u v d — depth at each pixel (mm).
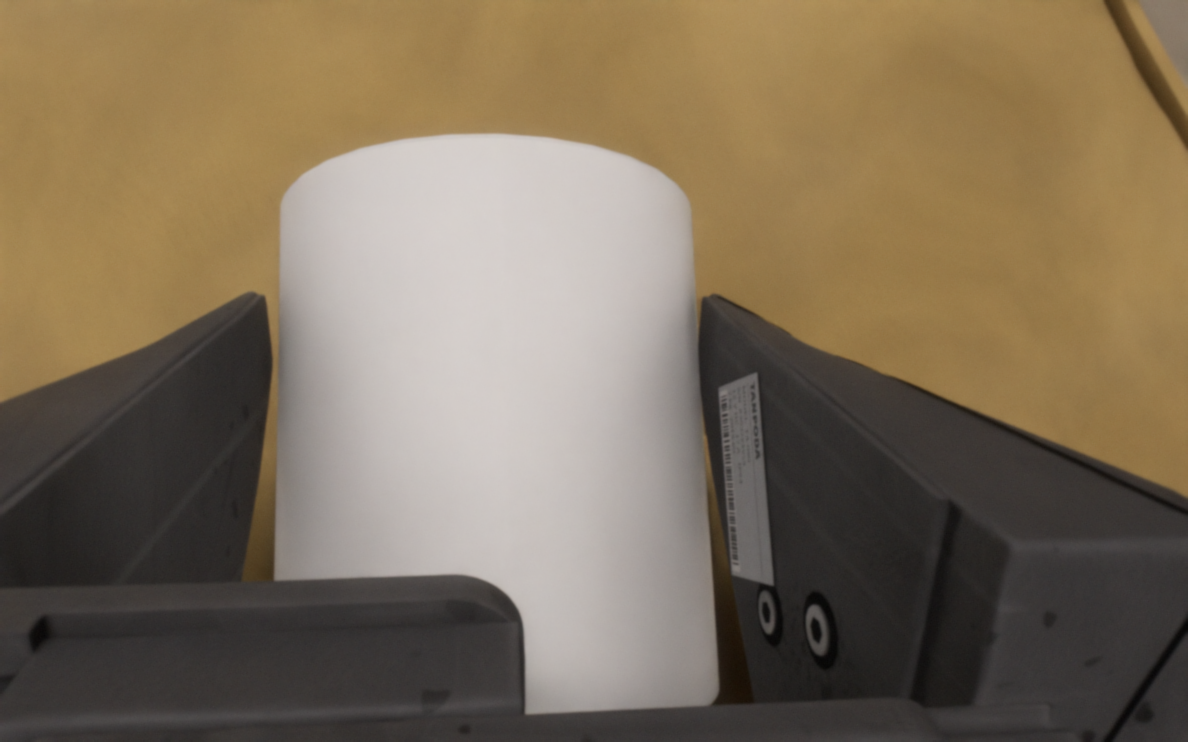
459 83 186
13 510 66
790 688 103
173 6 180
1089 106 210
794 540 100
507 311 110
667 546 117
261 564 167
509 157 114
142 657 51
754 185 191
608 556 110
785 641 104
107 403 84
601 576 109
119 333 170
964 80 202
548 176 115
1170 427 198
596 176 118
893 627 79
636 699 109
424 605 55
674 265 128
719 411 126
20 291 168
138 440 86
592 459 111
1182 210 209
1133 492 72
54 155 173
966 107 201
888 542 79
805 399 96
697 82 192
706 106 192
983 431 84
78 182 173
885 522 80
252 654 52
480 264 111
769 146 193
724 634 177
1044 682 68
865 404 90
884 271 192
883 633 81
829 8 199
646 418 117
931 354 191
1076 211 202
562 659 105
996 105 203
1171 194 209
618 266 118
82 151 174
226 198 176
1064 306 198
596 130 188
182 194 175
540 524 107
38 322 168
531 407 109
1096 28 216
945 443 81
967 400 191
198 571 102
